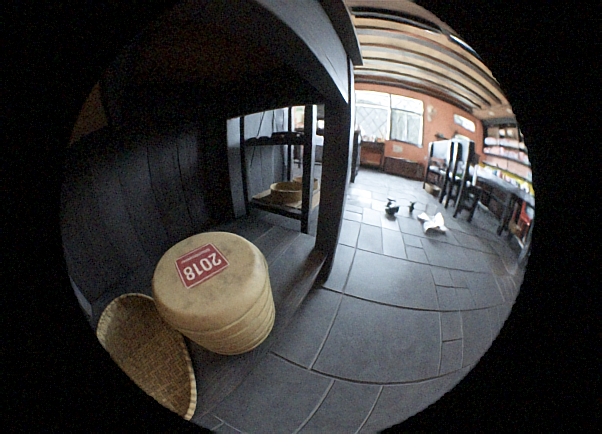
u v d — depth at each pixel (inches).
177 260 6.83
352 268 22.74
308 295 18.19
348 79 9.72
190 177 18.68
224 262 7.43
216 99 16.47
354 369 7.90
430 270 19.20
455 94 44.32
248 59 9.67
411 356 6.84
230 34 4.75
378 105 114.68
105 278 4.99
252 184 32.49
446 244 25.08
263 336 7.72
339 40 5.87
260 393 5.42
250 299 5.90
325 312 15.58
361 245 28.46
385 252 25.86
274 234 21.85
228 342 5.10
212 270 6.74
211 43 5.14
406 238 29.71
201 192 21.20
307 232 25.44
